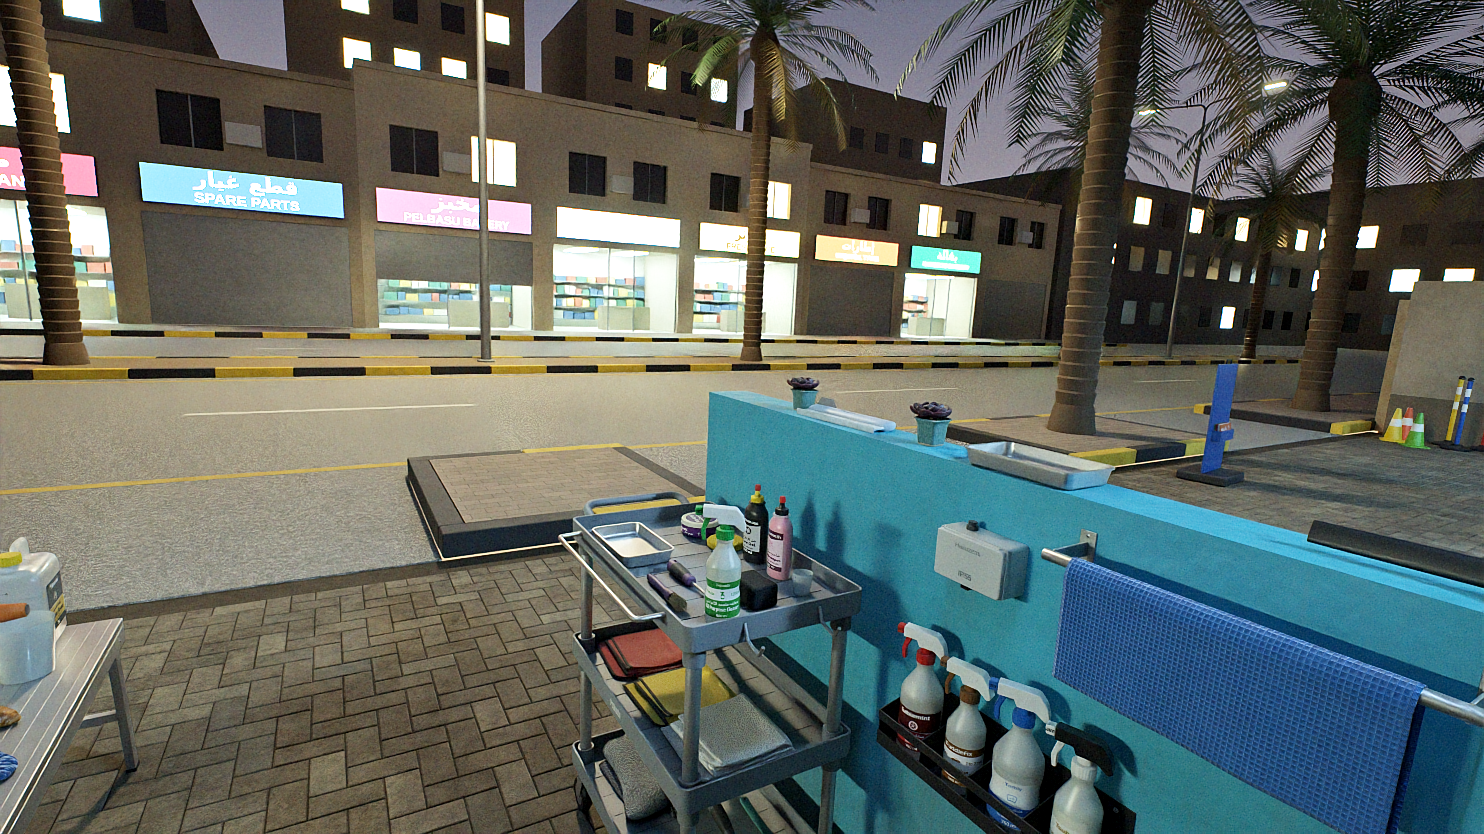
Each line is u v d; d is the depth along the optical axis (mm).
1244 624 855
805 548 1827
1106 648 1000
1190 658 902
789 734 1603
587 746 1974
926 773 1322
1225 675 866
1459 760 765
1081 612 1031
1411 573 854
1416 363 9728
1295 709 804
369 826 1936
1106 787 1127
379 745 2282
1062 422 8080
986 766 1257
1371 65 10322
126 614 3091
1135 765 1083
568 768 2209
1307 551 919
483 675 2720
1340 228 10845
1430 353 9599
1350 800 764
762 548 1716
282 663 2745
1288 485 6590
